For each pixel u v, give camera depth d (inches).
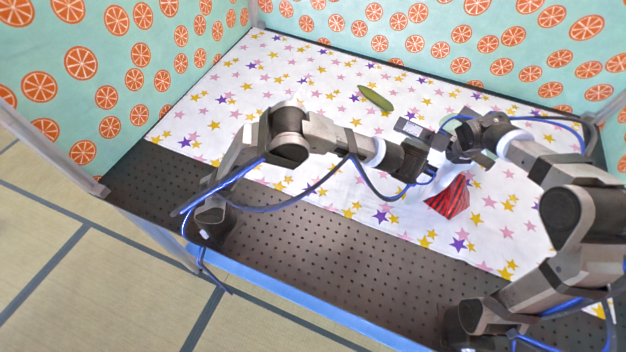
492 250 28.65
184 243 63.10
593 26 32.11
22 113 22.53
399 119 25.55
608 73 34.99
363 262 27.46
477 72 41.02
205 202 23.17
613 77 35.11
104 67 27.39
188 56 37.33
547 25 33.66
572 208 12.94
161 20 31.52
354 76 42.68
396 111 38.97
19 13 20.27
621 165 33.37
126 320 54.45
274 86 40.70
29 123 22.21
